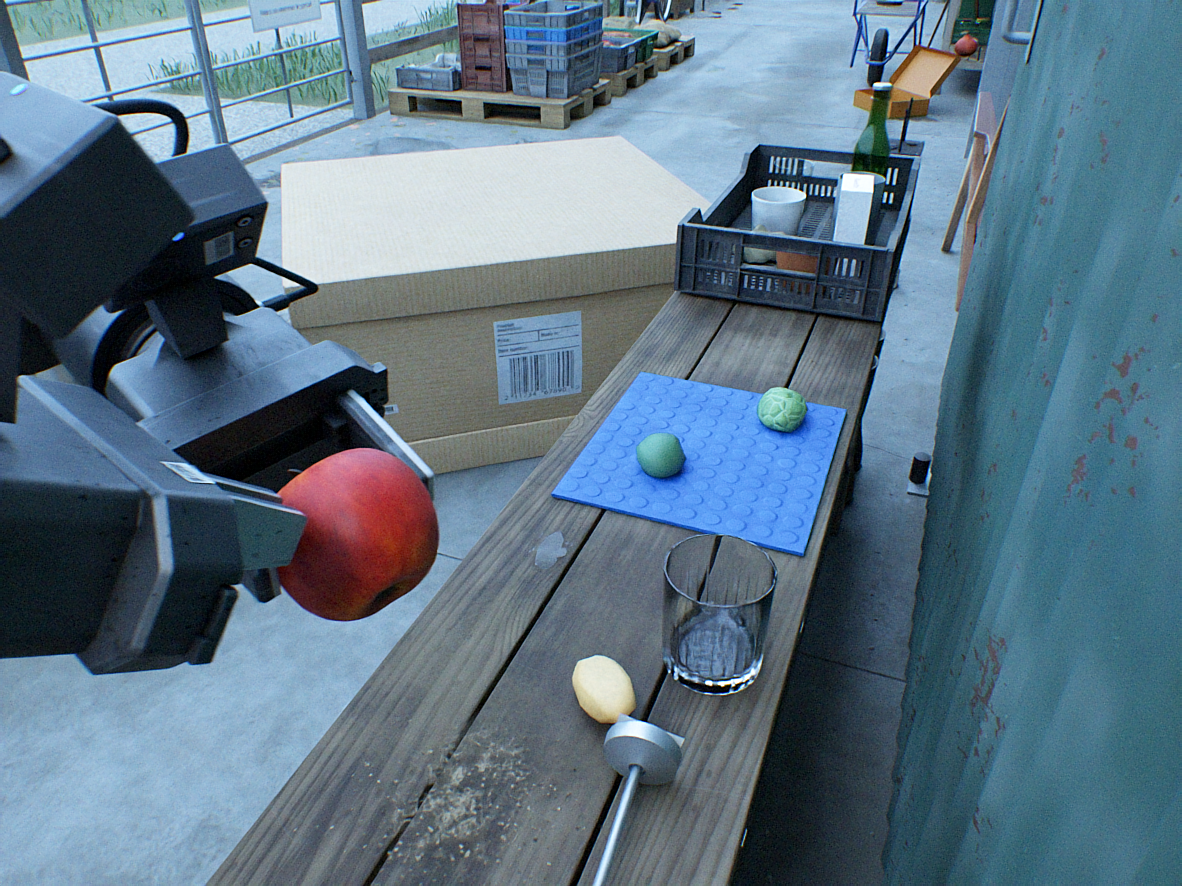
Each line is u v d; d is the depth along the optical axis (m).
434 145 4.900
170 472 0.247
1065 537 0.568
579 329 2.086
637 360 1.141
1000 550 0.839
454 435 2.142
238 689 1.606
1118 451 0.464
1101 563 0.480
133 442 0.259
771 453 0.946
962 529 1.190
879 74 6.012
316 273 1.892
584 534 0.840
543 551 0.817
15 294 0.196
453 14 8.898
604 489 0.893
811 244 1.207
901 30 8.511
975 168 3.008
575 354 2.114
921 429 2.346
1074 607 0.507
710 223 1.405
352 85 5.381
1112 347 0.564
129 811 1.395
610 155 2.693
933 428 2.350
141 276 0.337
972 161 3.028
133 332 0.394
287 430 0.387
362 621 1.753
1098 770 0.385
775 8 10.005
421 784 0.608
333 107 5.195
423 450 2.133
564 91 5.207
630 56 5.998
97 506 0.221
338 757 0.627
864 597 1.800
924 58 5.572
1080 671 0.450
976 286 1.844
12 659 1.671
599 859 0.561
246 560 0.306
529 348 2.072
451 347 2.019
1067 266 0.771
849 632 1.717
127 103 0.365
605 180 2.484
